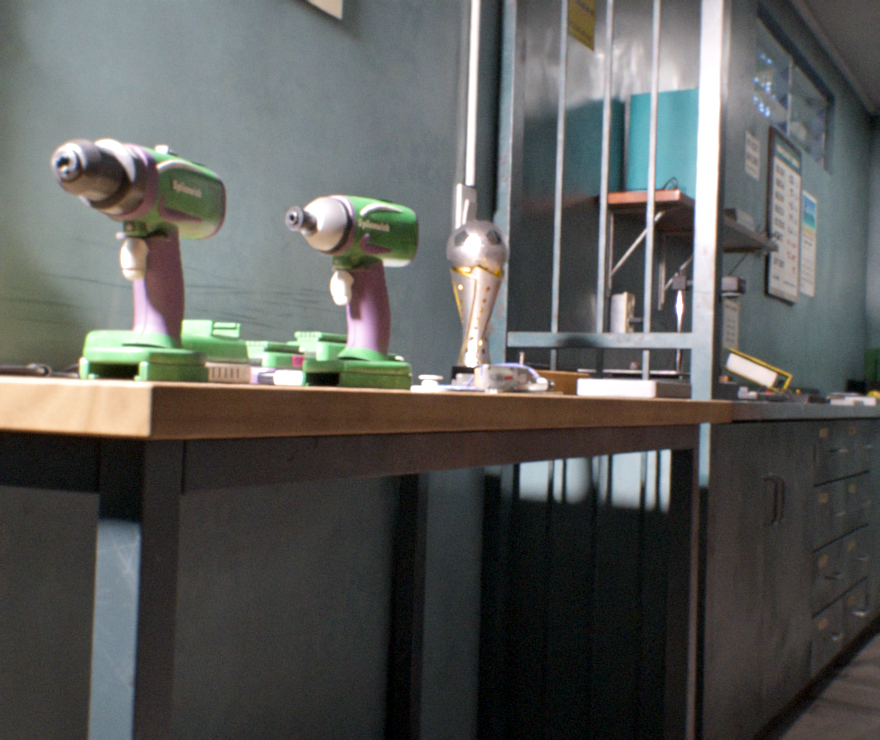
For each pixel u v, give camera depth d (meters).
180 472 0.825
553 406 1.308
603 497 2.501
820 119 5.935
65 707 1.485
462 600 2.440
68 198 1.475
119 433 0.751
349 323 1.245
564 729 2.522
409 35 2.210
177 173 1.017
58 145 1.459
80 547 1.502
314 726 1.971
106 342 1.335
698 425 1.948
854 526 4.097
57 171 0.915
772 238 4.745
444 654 2.373
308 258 1.933
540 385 1.600
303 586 1.936
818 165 5.605
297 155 1.901
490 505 2.510
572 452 1.465
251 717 1.820
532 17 2.699
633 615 2.461
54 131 1.453
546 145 2.782
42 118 1.437
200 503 1.705
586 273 3.021
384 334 1.249
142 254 1.004
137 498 0.794
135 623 0.791
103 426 0.757
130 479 0.798
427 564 2.305
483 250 2.021
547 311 2.805
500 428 1.192
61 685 1.478
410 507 2.164
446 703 2.384
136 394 0.746
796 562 3.271
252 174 1.799
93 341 1.343
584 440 1.500
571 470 2.536
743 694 2.771
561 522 2.542
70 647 1.490
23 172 1.412
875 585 4.529
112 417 0.754
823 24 5.387
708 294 2.312
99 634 0.805
